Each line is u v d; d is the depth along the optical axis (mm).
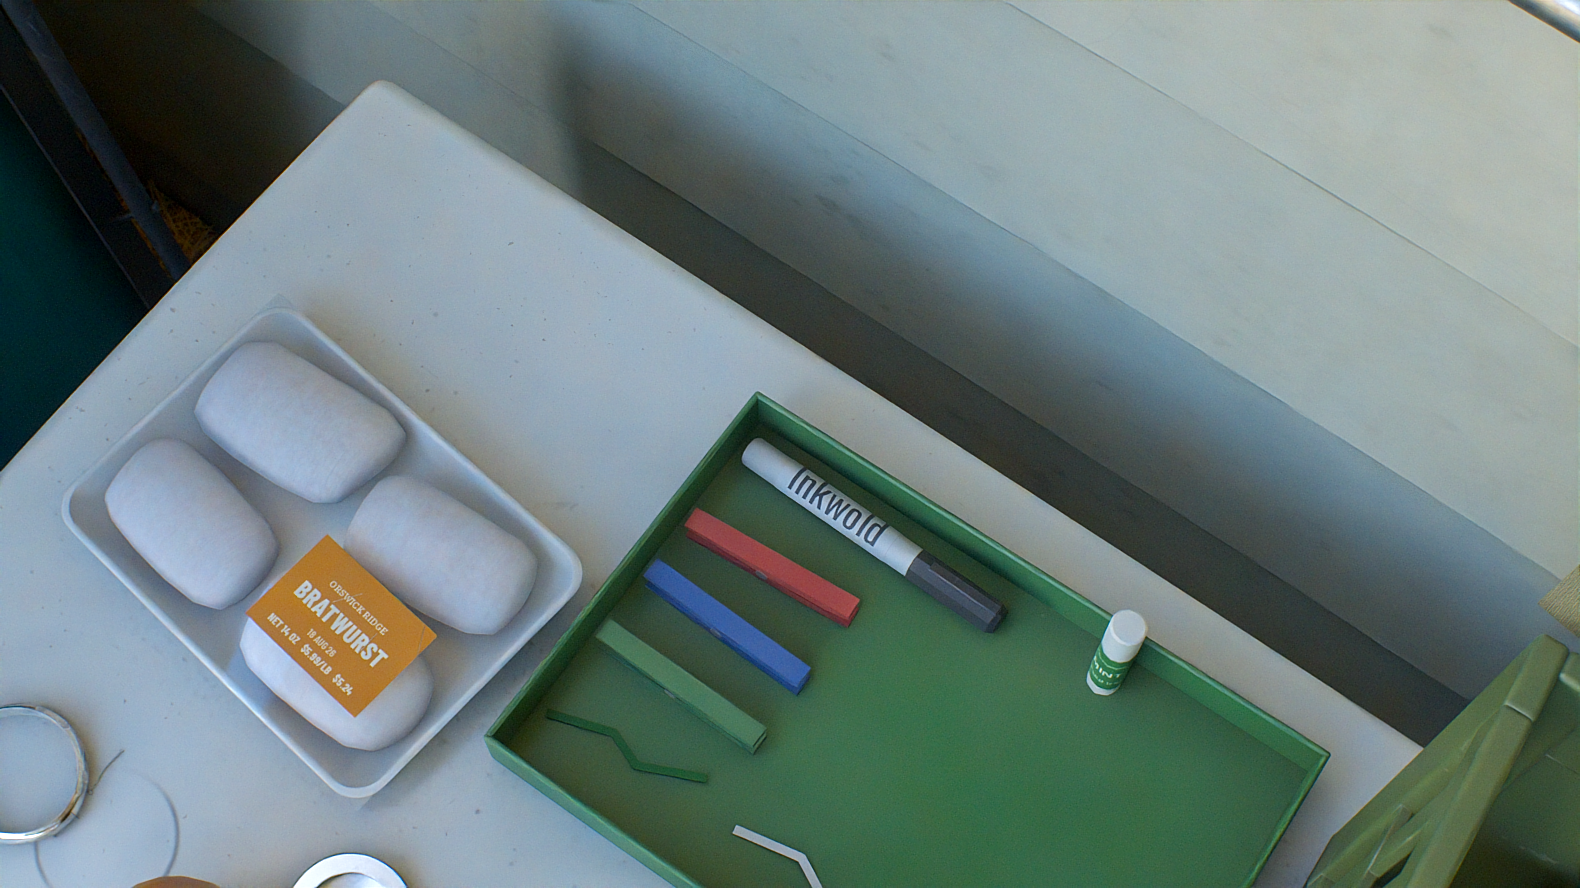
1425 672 1053
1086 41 820
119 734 867
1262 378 935
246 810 854
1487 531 911
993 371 1104
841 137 1027
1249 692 884
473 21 1173
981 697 878
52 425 934
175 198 1979
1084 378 1052
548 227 983
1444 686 1074
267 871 842
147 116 1730
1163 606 901
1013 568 887
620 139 1169
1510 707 601
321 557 868
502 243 978
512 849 849
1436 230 772
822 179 1068
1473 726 634
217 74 1532
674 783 859
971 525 917
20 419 1322
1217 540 1111
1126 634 820
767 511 915
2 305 1242
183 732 868
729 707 860
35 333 1287
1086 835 851
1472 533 939
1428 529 959
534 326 959
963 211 1009
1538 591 938
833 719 872
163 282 1407
